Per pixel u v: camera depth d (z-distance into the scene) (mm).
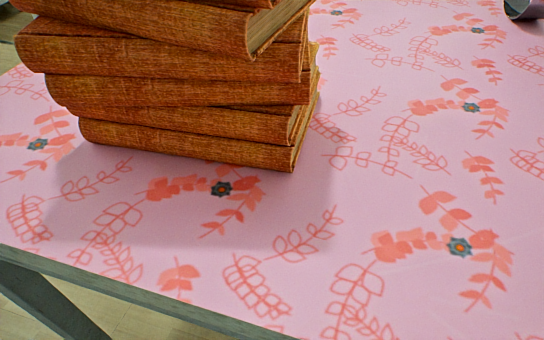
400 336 231
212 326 302
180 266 265
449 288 252
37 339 1176
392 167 328
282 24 254
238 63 250
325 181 318
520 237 278
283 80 260
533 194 305
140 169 330
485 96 396
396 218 291
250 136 299
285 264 265
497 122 367
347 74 428
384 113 379
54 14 263
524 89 404
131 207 302
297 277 258
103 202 306
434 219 290
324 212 296
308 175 323
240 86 276
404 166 329
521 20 512
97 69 264
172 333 1184
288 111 289
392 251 271
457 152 340
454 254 269
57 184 320
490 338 229
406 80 418
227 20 212
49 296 531
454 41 476
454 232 282
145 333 1185
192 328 1193
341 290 252
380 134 358
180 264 266
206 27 218
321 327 235
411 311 241
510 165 328
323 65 441
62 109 390
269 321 238
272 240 279
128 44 250
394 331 233
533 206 297
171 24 227
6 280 458
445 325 235
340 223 289
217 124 297
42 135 363
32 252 275
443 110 381
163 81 275
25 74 436
